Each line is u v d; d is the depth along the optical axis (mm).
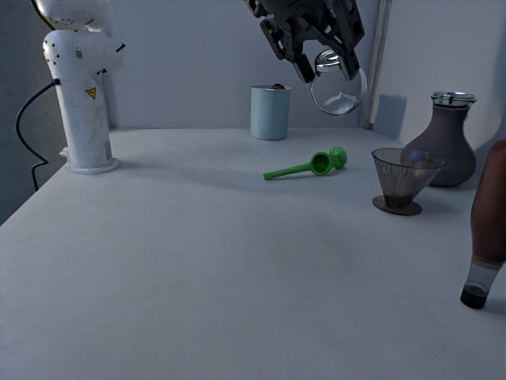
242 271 467
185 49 1182
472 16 877
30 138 1859
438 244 554
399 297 429
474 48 877
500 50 803
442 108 754
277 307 404
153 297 413
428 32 1042
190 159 931
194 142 1102
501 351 354
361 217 635
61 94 737
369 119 1392
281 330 371
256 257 499
